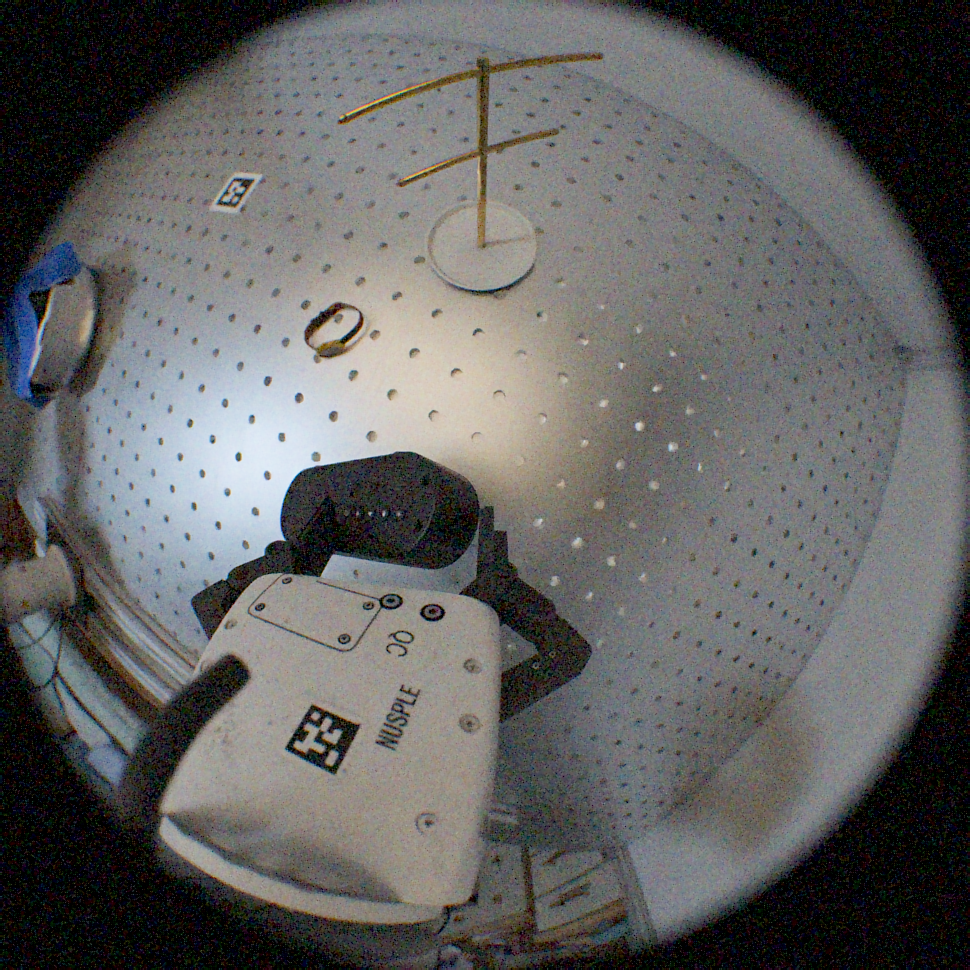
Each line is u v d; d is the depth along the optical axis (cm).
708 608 37.6
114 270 31.6
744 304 33.0
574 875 55.2
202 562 37.2
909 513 29.0
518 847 82.8
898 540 30.0
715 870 25.2
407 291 33.4
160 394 34.5
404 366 34.4
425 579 37.0
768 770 32.9
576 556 36.7
